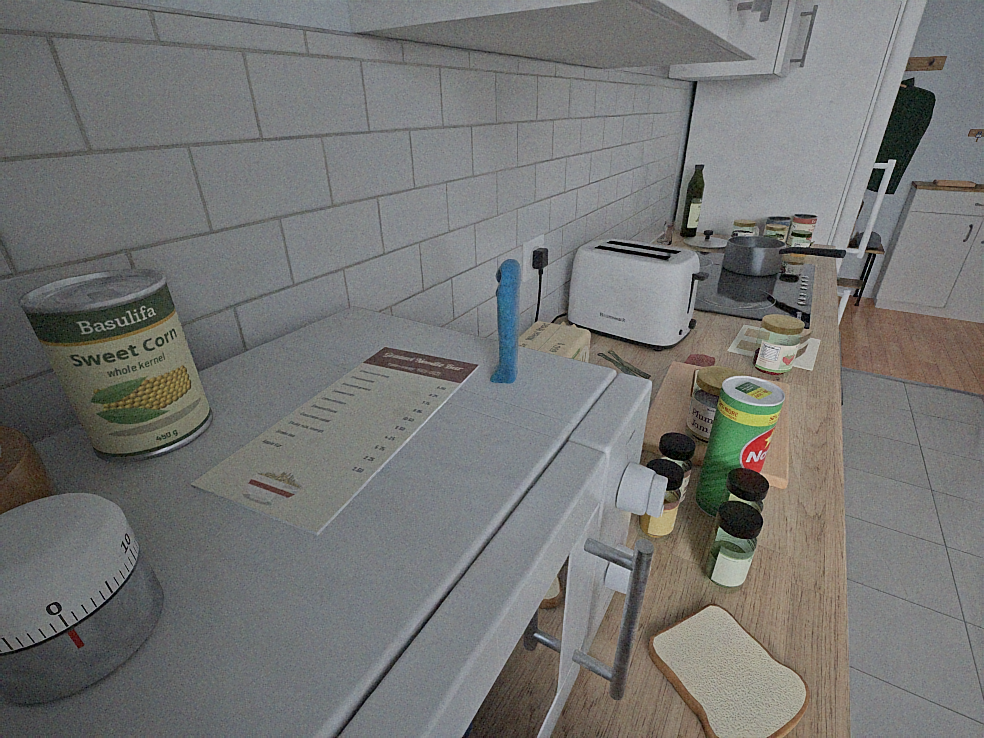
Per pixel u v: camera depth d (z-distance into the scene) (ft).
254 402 1.263
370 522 0.886
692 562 1.855
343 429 1.135
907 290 11.460
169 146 1.342
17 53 1.048
